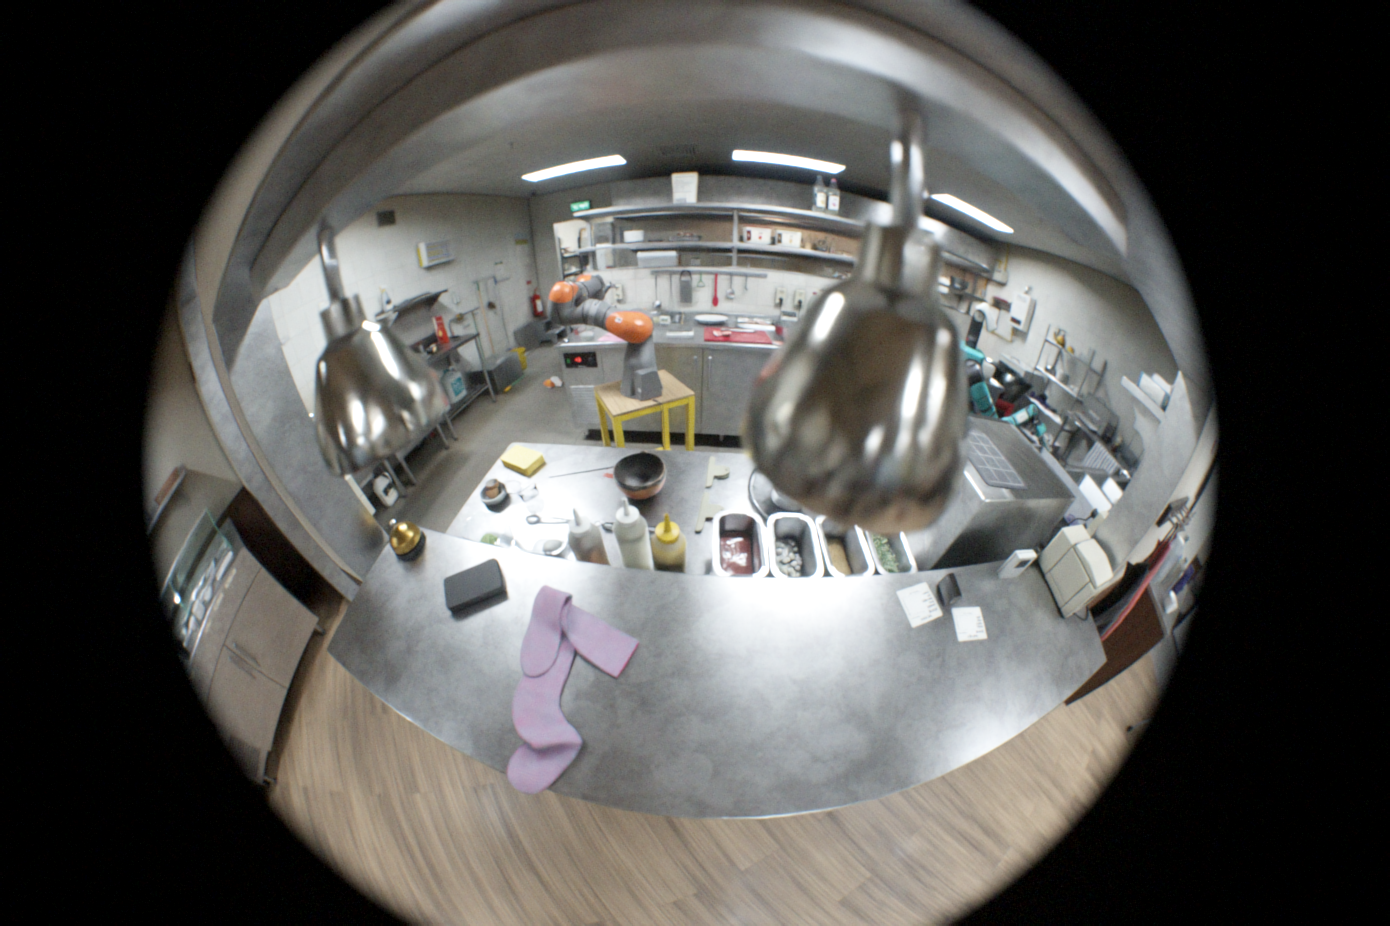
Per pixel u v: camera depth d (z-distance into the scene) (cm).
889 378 11.1
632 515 56.4
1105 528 25.7
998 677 26.3
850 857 39.4
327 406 14.5
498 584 45.5
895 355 10.8
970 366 96.5
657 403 155.6
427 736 75.0
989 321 88.2
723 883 40.0
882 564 58.5
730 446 246.8
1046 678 20.8
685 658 39.2
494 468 96.2
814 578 48.7
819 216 169.1
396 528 47.8
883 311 10.8
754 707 33.0
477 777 67.4
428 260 222.2
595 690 35.0
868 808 56.7
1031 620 31.4
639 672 37.5
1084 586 24.2
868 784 21.1
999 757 47.5
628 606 45.9
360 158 5.7
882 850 37.1
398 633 36.1
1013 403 249.4
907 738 24.8
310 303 106.3
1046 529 45.6
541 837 52.1
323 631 93.1
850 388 12.1
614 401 157.4
